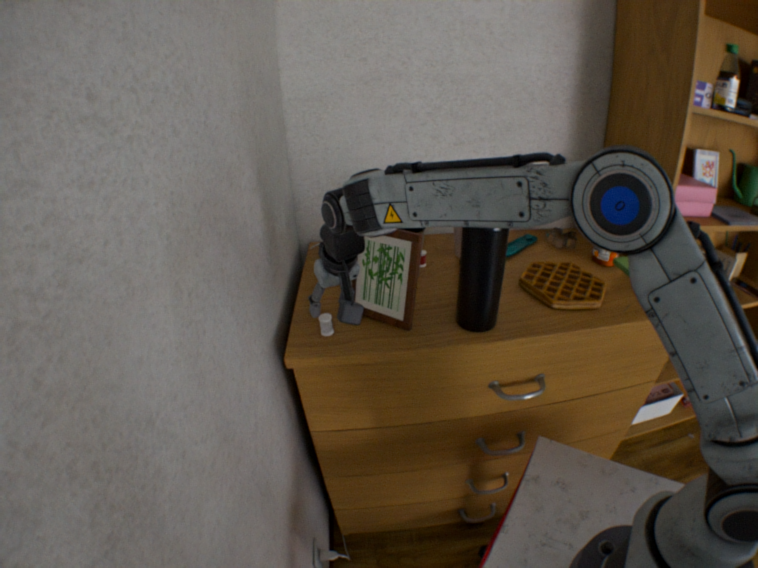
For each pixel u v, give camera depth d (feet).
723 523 0.616
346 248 1.366
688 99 1.813
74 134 0.526
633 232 0.619
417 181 0.944
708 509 0.673
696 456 3.433
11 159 0.384
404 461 2.433
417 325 2.052
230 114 1.436
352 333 2.011
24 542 0.316
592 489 1.610
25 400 0.392
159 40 0.800
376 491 2.636
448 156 2.884
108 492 0.535
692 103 1.817
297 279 2.965
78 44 0.496
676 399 3.692
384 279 2.013
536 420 2.341
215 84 1.245
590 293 2.153
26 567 0.302
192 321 1.039
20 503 0.334
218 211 1.310
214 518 0.954
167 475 0.759
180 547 0.727
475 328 1.953
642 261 0.656
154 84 0.805
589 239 0.707
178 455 0.834
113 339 0.644
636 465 3.537
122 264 0.698
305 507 2.264
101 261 0.623
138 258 0.764
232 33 1.396
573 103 2.693
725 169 2.974
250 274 1.691
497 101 2.673
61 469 0.434
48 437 0.423
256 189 1.858
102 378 0.591
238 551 1.064
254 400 1.559
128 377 0.680
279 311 2.240
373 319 2.119
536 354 2.005
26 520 0.334
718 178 3.025
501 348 1.916
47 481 0.397
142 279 0.778
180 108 0.970
